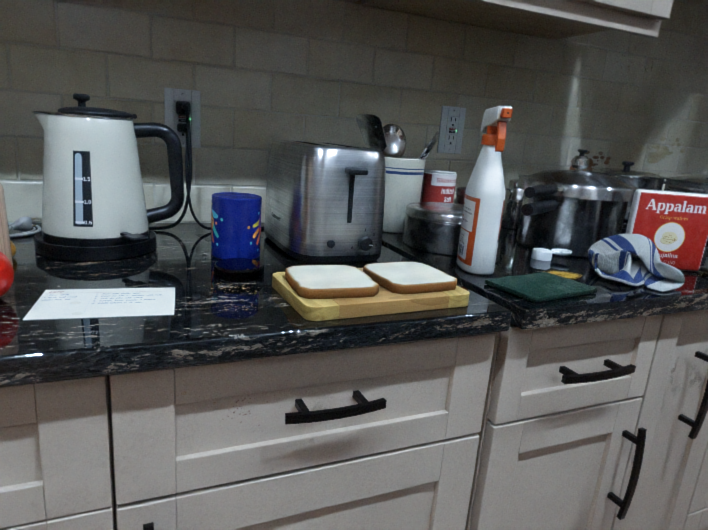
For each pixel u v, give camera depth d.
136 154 0.823
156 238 0.951
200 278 0.735
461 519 0.804
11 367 0.470
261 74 1.091
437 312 0.668
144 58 1.000
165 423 0.569
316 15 1.104
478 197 0.840
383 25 1.167
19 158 0.961
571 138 1.469
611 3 1.001
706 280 0.950
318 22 1.109
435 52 1.235
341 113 1.182
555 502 0.902
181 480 0.596
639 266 0.904
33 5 0.909
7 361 0.467
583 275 0.918
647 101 1.546
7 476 0.526
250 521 0.649
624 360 0.873
